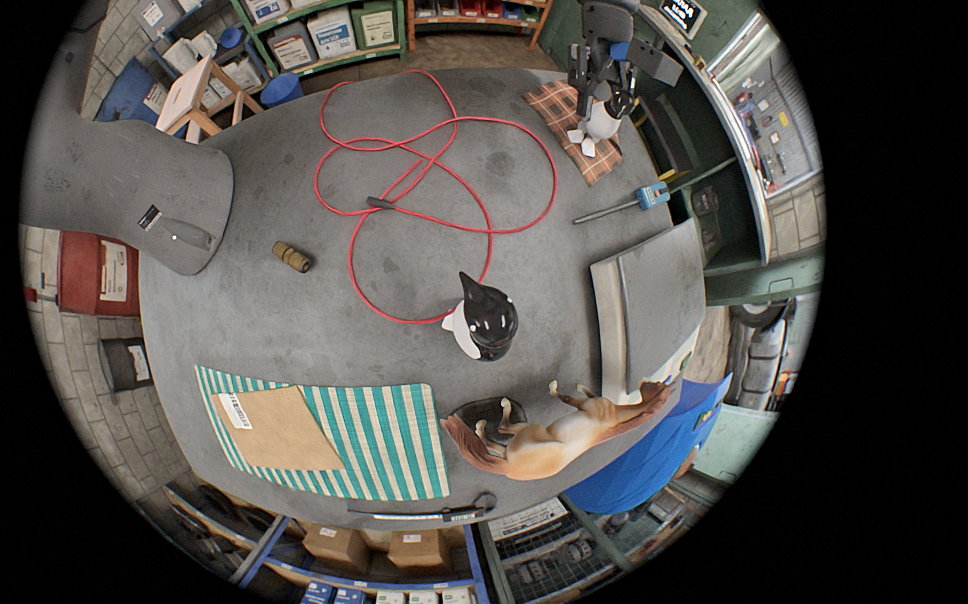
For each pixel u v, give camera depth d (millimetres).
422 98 327
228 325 239
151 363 194
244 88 1215
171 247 194
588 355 234
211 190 244
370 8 999
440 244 272
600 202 289
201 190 227
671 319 179
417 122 314
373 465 194
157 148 149
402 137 308
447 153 302
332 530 440
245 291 253
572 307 252
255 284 256
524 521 474
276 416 203
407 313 253
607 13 133
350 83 351
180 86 641
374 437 208
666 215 287
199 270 251
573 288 259
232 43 869
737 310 749
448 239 274
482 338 114
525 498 166
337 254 268
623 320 197
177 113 580
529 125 318
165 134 171
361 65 1459
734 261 383
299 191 288
